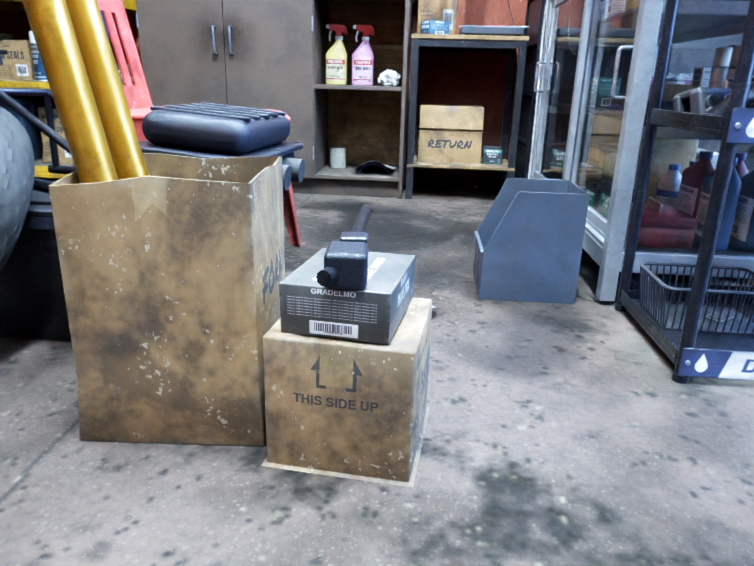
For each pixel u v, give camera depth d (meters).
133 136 0.934
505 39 2.574
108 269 0.819
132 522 0.743
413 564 0.690
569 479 0.847
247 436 0.897
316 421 0.816
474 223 2.375
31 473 0.828
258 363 0.866
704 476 0.862
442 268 1.790
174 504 0.776
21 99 2.847
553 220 1.464
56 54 0.779
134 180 0.783
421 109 2.794
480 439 0.936
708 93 1.204
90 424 0.895
